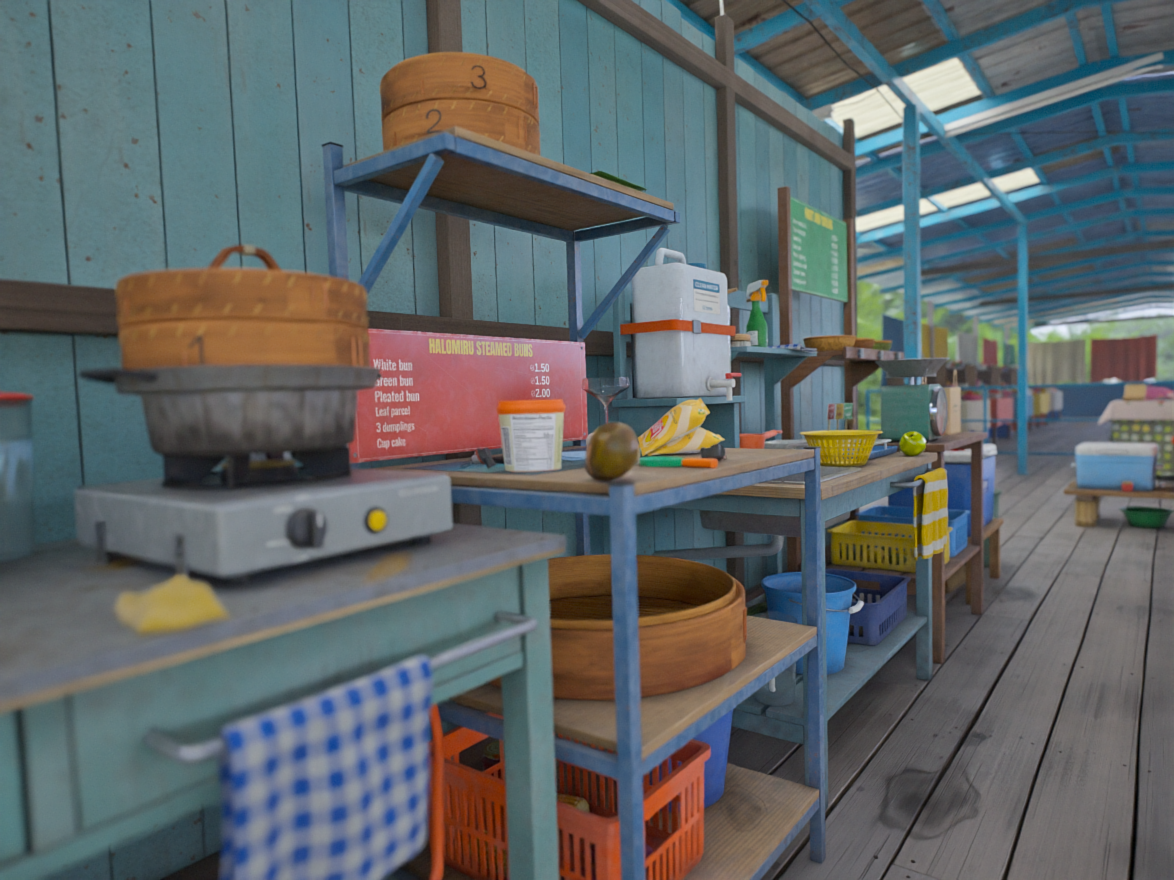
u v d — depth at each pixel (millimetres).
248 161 1396
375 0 1614
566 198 1551
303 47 1482
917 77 4747
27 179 1127
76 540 1072
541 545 950
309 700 656
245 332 821
